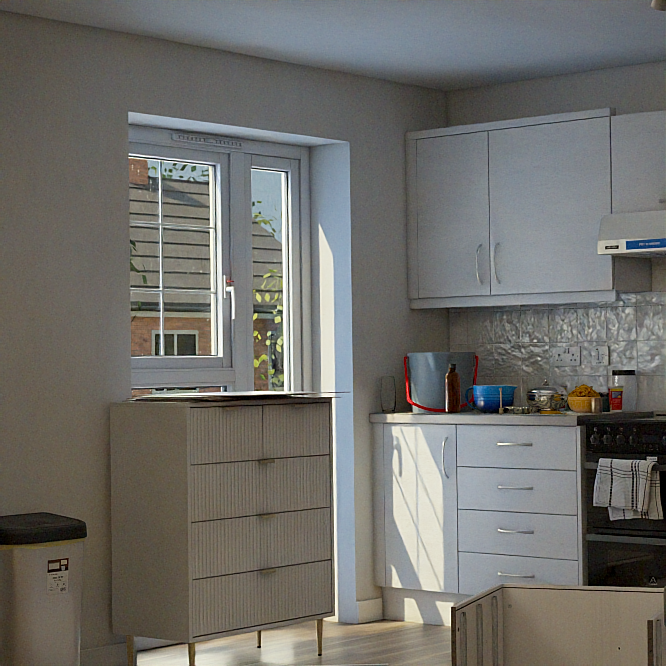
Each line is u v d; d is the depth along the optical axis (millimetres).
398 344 7783
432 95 8016
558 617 5663
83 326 6380
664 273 7327
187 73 6816
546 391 7305
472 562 7264
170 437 6181
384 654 6711
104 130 6480
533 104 7778
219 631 6233
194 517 6149
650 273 7364
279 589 6483
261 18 6336
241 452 6343
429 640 7034
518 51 7083
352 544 7532
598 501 6798
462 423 7280
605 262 7154
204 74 6888
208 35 6649
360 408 7572
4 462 6089
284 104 7242
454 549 7326
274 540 6470
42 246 6241
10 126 6143
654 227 6857
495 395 7261
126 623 6323
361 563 7553
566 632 5653
